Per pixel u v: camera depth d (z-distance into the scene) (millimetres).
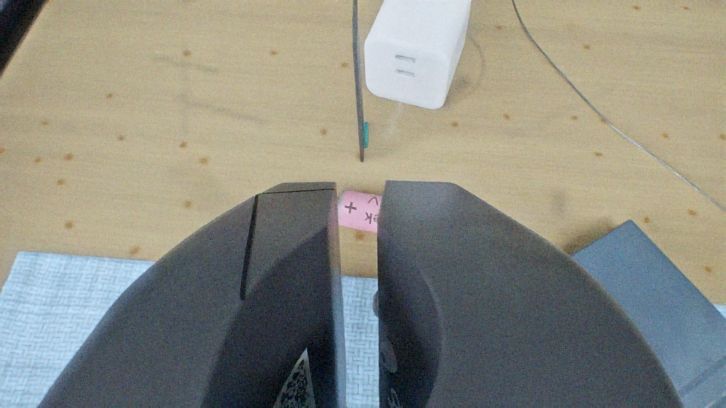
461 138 241
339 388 115
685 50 264
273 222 91
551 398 54
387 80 240
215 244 83
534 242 83
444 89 234
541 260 77
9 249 220
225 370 63
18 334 199
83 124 251
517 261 77
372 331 196
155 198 230
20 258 215
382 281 94
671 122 243
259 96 256
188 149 242
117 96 259
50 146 245
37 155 243
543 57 264
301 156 239
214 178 234
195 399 55
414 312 81
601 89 253
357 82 191
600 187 227
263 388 79
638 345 60
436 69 224
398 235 85
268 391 81
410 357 87
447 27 224
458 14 229
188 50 272
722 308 197
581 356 59
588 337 61
